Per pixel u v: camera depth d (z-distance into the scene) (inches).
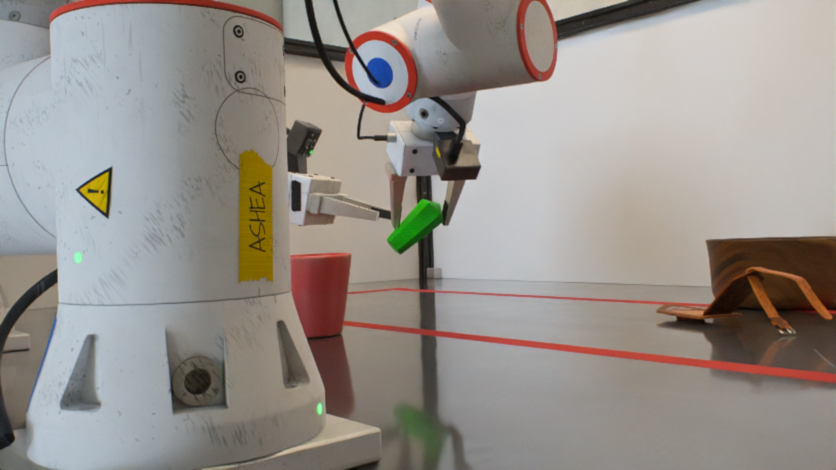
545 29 27.78
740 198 56.47
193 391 14.29
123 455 13.33
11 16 17.59
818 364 25.42
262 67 15.23
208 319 14.20
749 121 55.83
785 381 22.86
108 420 13.42
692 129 59.14
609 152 64.77
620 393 21.89
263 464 14.17
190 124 14.14
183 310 14.05
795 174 53.51
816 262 40.09
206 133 14.27
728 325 35.89
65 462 13.61
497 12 26.15
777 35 54.19
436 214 38.35
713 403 20.32
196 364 13.98
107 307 14.04
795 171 53.51
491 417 19.53
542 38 27.55
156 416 13.43
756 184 55.56
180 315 14.02
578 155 67.15
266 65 15.35
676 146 60.18
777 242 40.35
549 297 53.49
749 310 41.83
